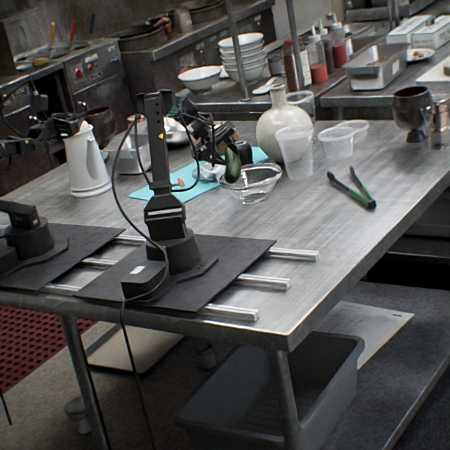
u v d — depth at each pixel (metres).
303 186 2.717
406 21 4.003
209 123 2.447
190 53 5.931
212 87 3.843
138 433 2.798
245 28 6.440
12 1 5.962
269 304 2.058
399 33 3.808
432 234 3.606
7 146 2.446
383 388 2.770
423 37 3.781
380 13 4.526
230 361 2.756
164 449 2.695
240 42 3.900
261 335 1.959
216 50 6.169
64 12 6.234
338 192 2.616
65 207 2.958
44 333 4.079
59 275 2.388
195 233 2.537
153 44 5.925
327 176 2.724
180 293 2.137
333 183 2.692
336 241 2.305
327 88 3.558
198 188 2.869
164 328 2.124
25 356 3.908
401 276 3.952
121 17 6.713
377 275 4.003
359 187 2.621
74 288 2.301
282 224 2.476
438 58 3.645
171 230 2.228
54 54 5.609
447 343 2.936
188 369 3.093
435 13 4.460
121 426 2.851
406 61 3.550
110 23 6.619
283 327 1.948
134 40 5.878
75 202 2.986
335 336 2.750
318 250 2.276
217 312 2.049
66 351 3.383
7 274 2.434
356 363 2.697
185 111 2.489
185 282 2.188
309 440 2.457
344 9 4.708
